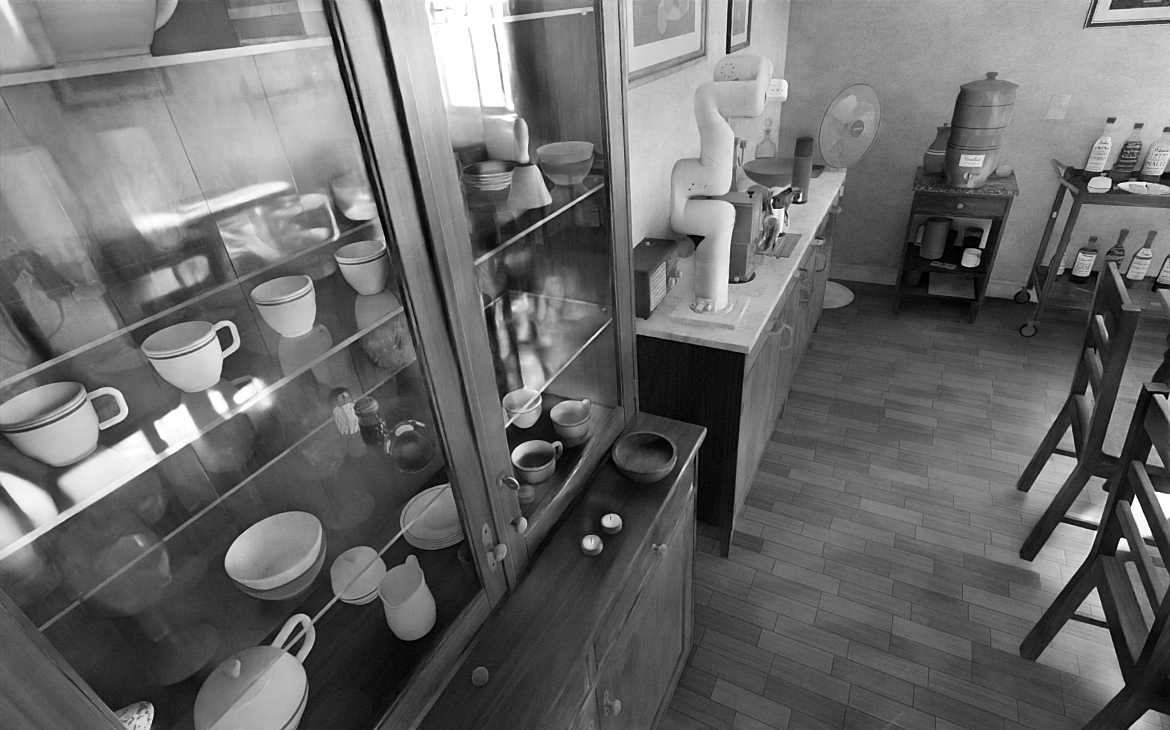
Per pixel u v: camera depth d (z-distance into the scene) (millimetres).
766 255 2110
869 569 1991
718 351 1660
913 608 1857
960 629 1787
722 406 1748
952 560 1996
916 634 1784
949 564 1984
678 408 1829
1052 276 2937
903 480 2326
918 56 3151
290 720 767
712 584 1989
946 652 1730
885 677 1683
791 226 2341
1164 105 2810
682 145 2235
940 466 2375
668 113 2058
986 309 3419
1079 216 3168
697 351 1693
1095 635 1739
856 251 3786
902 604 1872
